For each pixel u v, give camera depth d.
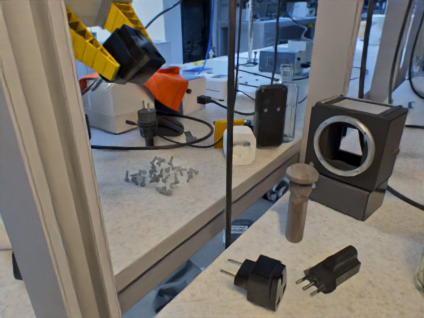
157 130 0.734
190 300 0.326
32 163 0.180
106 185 0.538
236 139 0.579
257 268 0.312
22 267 0.255
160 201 0.493
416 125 0.769
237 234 1.247
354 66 1.557
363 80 0.455
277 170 0.669
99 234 0.232
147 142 0.672
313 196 0.481
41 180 0.187
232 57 0.322
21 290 0.340
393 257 0.379
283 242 0.405
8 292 0.337
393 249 0.391
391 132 0.389
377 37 2.505
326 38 0.608
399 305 0.318
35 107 0.206
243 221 1.342
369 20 0.417
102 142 0.710
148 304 0.976
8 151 0.185
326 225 0.435
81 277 0.272
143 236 0.418
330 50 0.612
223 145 0.621
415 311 0.312
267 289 0.300
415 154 0.638
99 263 0.241
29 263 0.239
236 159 0.597
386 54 1.060
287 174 0.366
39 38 0.195
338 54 0.606
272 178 0.659
